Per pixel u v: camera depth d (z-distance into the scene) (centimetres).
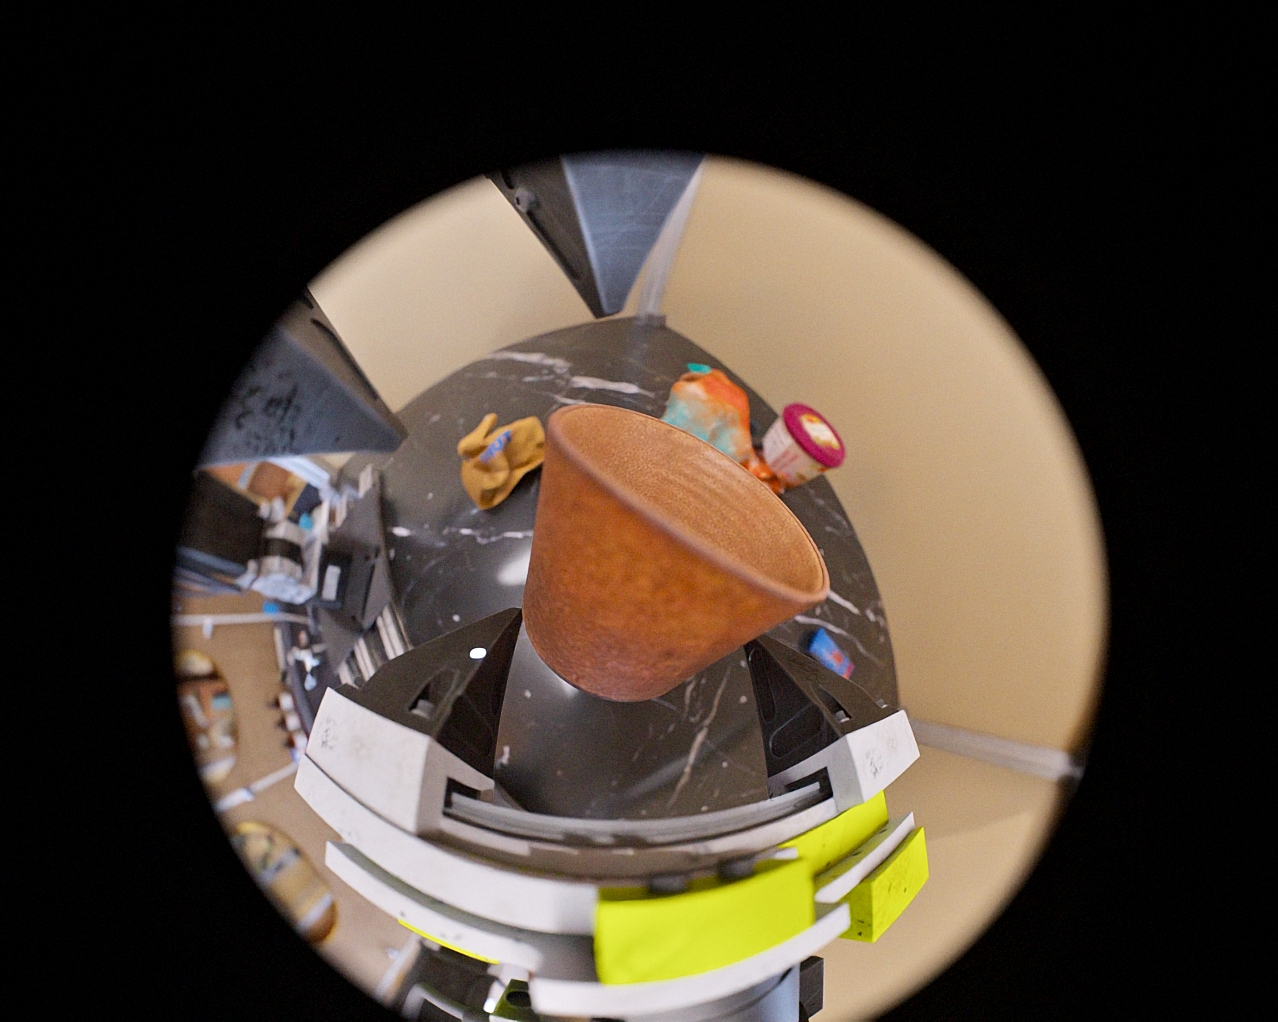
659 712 29.1
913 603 28.5
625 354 30.9
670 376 31.8
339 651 18.4
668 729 29.1
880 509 27.9
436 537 25.7
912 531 23.2
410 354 12.6
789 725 6.9
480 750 5.4
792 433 23.1
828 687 6.7
